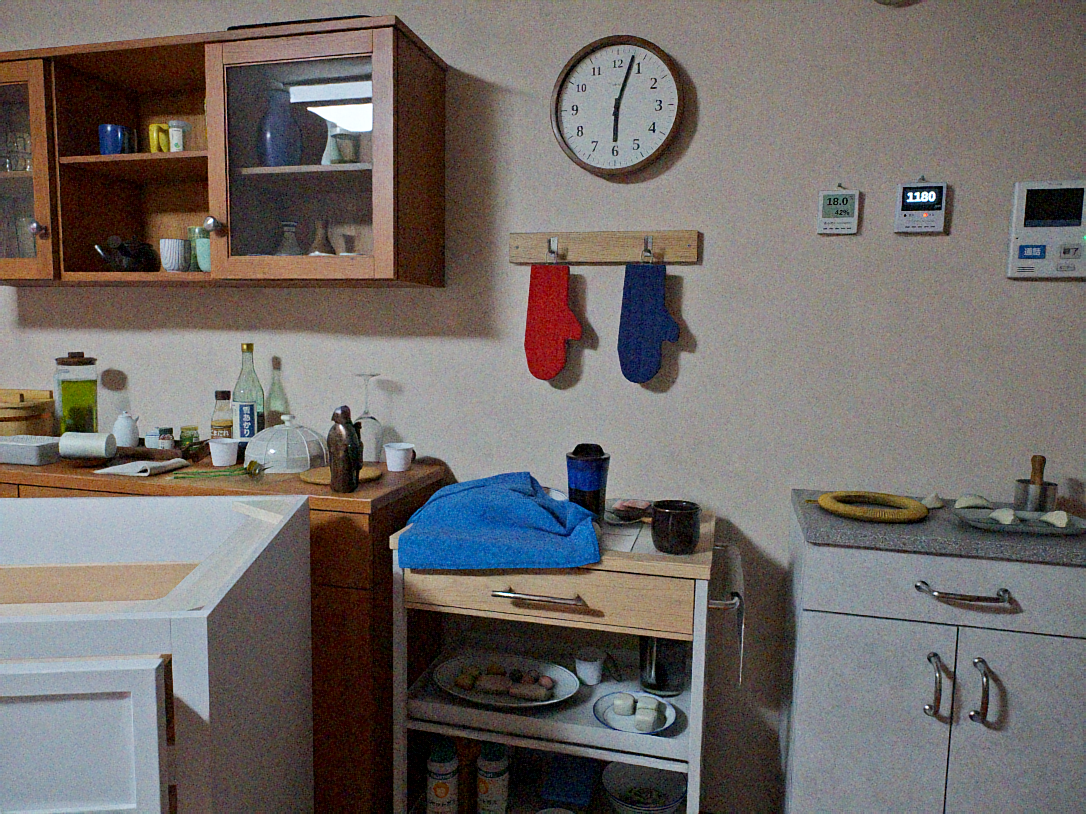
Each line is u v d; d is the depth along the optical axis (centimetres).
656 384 171.2
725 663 173.3
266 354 195.9
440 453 186.2
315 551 151.4
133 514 137.1
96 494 163.8
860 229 157.4
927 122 152.4
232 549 115.1
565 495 164.1
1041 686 125.5
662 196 166.9
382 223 153.6
